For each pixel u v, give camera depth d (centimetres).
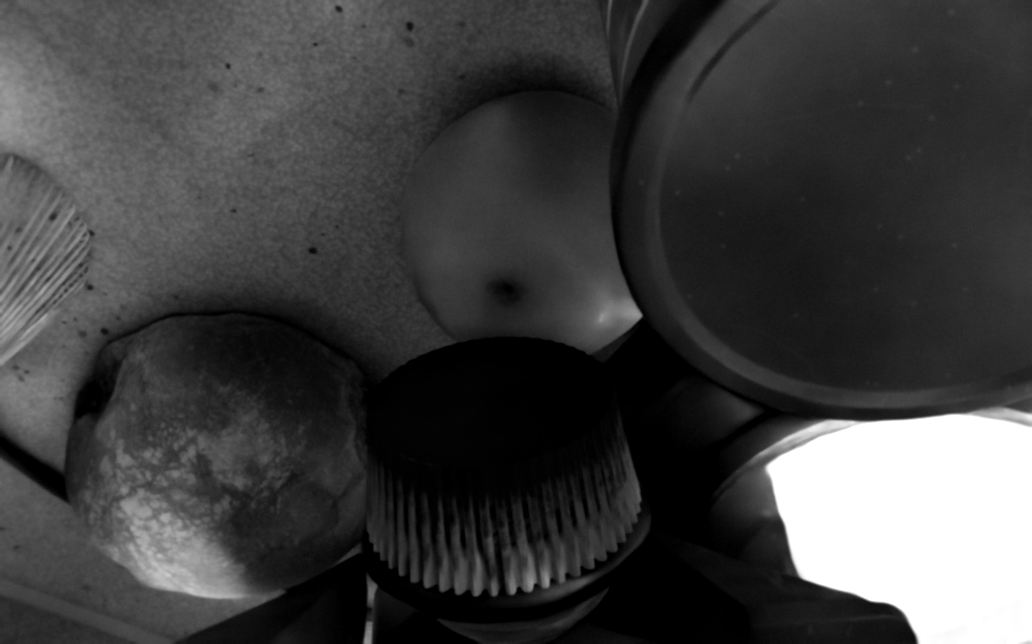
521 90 34.8
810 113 18.9
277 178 36.5
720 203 20.0
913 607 44.4
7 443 43.3
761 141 19.2
